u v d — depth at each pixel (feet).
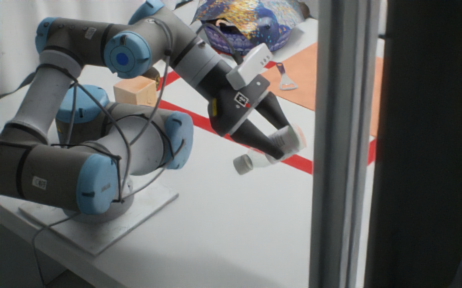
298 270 3.638
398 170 2.286
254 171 4.333
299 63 5.402
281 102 4.967
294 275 3.610
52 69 3.214
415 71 2.128
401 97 2.115
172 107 4.961
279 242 3.814
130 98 4.761
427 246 3.045
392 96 2.075
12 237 7.235
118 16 5.969
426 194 2.793
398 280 2.789
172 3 6.265
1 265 7.235
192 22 5.752
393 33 1.945
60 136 3.752
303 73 5.275
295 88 5.088
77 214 3.759
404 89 2.110
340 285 2.542
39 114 3.118
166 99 5.052
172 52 3.440
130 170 3.286
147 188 4.181
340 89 2.106
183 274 3.643
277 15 5.460
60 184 2.861
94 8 5.613
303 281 3.574
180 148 3.572
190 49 3.438
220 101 3.403
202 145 4.575
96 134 3.647
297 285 3.553
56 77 3.207
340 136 2.194
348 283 2.618
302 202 4.079
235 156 4.465
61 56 3.229
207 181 4.268
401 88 2.094
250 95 3.512
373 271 2.455
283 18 5.477
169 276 3.634
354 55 2.017
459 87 2.644
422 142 2.466
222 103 3.392
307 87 5.108
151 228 3.940
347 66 2.049
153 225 3.960
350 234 2.489
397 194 2.351
